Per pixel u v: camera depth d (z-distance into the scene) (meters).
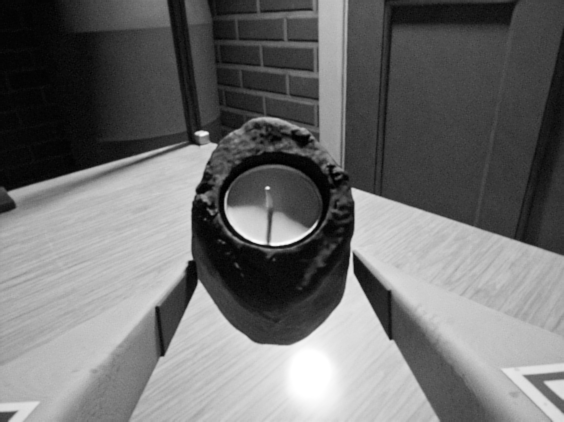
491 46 0.748
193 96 0.656
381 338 0.263
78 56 0.978
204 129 1.187
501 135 0.776
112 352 0.086
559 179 0.736
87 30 0.944
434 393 0.085
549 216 0.770
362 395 0.225
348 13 0.940
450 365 0.075
